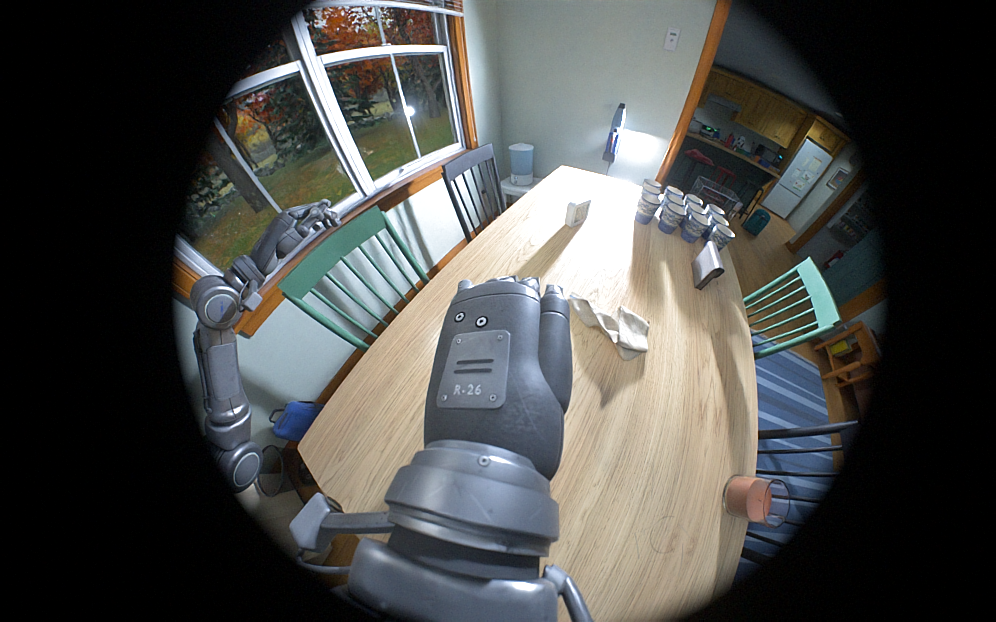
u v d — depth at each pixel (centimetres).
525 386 7.7
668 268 51.3
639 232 61.3
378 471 22.4
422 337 38.2
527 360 8.9
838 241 129.2
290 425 50.7
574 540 18.1
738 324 39.5
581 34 67.3
